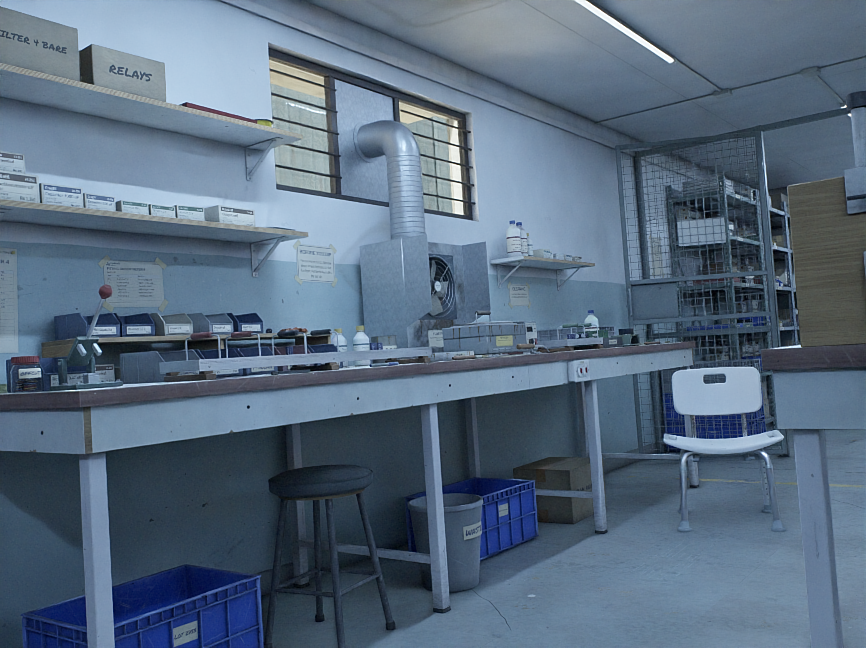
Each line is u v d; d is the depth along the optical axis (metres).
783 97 5.173
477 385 2.806
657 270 6.131
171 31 2.801
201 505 2.745
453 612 2.590
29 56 2.194
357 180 3.585
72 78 2.287
